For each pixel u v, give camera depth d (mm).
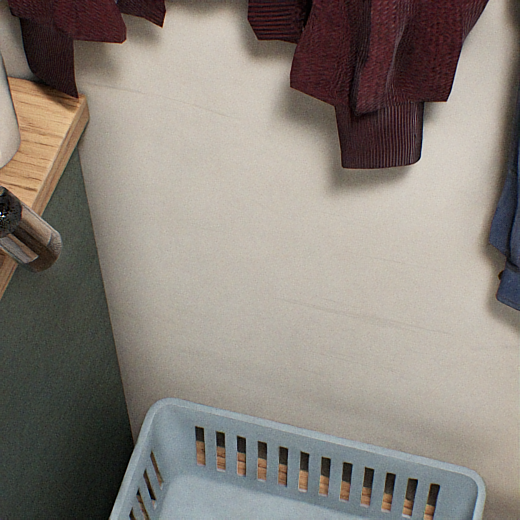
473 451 1278
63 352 1139
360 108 839
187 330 1260
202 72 965
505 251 972
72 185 1060
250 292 1176
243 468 1364
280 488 1330
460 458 1296
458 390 1200
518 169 871
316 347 1215
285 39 864
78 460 1259
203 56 951
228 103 984
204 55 950
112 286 1238
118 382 1328
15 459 1085
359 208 1035
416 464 1234
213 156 1039
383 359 1197
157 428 1279
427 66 828
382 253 1072
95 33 873
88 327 1190
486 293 1073
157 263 1184
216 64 954
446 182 980
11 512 1107
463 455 1290
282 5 839
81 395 1219
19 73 1030
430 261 1061
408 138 895
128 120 1035
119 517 1210
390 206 1022
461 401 1213
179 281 1196
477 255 1037
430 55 819
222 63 951
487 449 1267
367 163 911
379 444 1323
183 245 1149
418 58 827
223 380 1315
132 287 1229
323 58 827
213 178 1061
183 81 979
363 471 1267
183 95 992
